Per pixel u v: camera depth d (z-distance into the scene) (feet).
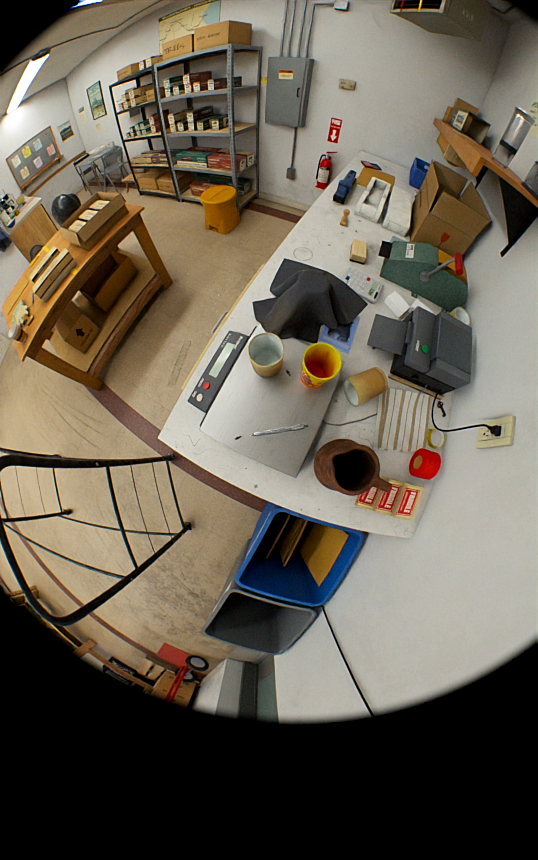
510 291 1.636
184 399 1.857
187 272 6.112
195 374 1.974
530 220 1.339
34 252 4.231
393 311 2.500
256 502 3.747
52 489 2.612
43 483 2.563
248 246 6.756
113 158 6.513
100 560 2.079
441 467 1.694
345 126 4.657
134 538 2.785
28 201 3.851
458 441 1.665
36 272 2.214
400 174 4.602
